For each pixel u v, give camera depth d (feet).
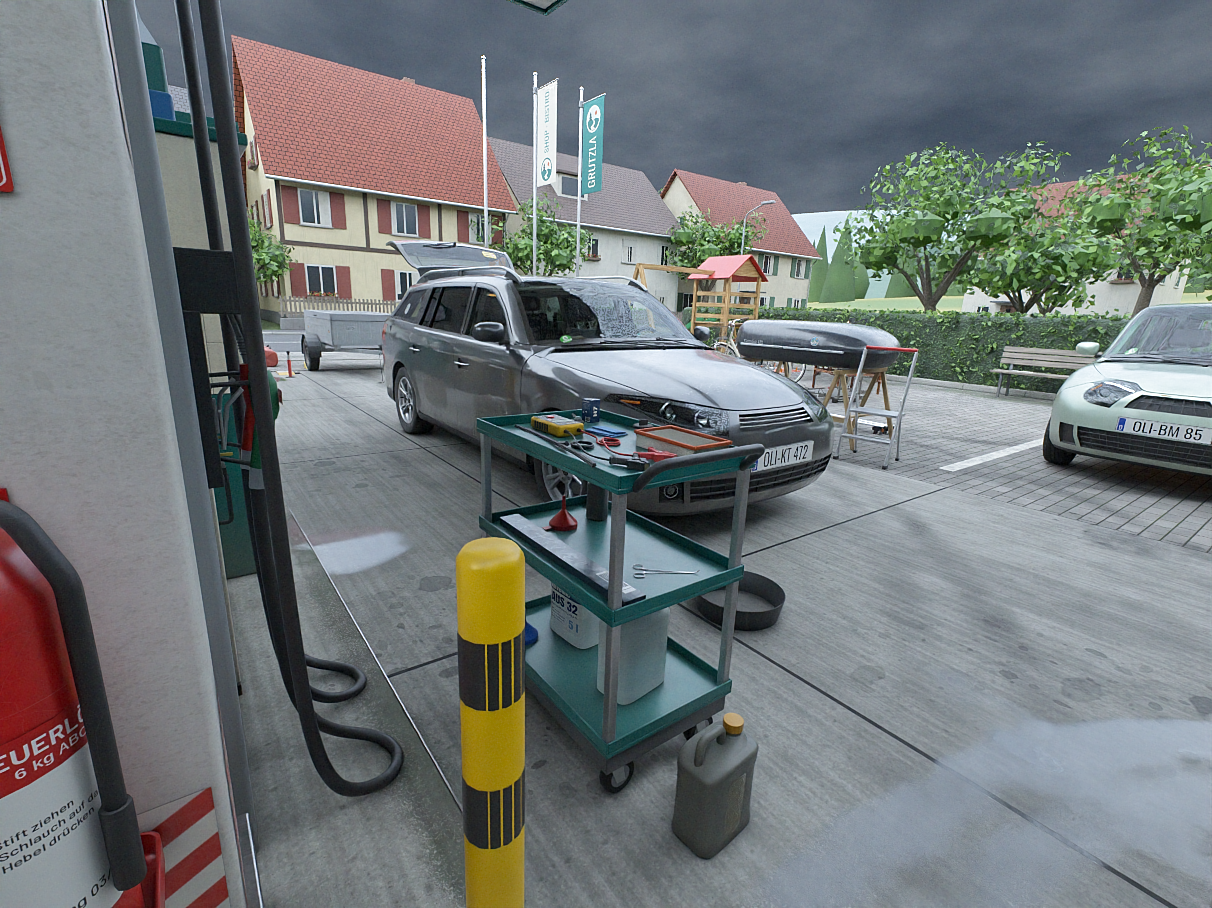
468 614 2.391
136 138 2.698
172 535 1.924
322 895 3.581
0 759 1.344
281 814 4.125
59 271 1.625
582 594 4.414
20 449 1.659
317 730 3.842
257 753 4.661
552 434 5.425
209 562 3.264
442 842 3.957
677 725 4.945
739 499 4.778
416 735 4.914
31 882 1.434
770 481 10.276
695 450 4.557
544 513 6.271
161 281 2.865
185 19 3.962
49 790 1.440
